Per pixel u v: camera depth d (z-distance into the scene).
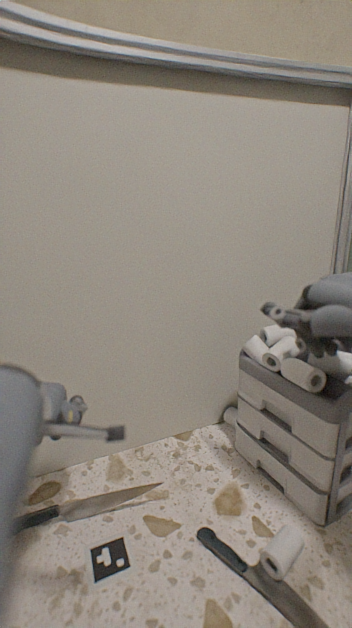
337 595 0.566
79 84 0.623
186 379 0.891
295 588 0.570
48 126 0.622
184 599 0.555
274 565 0.587
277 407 0.710
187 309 0.836
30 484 0.777
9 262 0.657
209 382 0.923
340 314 0.479
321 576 0.588
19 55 0.582
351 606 0.557
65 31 0.578
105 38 0.598
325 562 0.608
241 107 0.752
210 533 0.637
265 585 0.565
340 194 0.915
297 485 0.694
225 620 0.532
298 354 0.779
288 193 0.858
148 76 0.664
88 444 0.830
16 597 0.573
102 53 0.607
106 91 0.643
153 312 0.802
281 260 0.906
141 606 0.548
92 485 0.771
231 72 0.712
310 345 0.582
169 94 0.687
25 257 0.665
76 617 0.543
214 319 0.875
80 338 0.751
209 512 0.701
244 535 0.653
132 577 0.586
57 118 0.624
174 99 0.693
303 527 0.667
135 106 0.669
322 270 0.971
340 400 0.595
